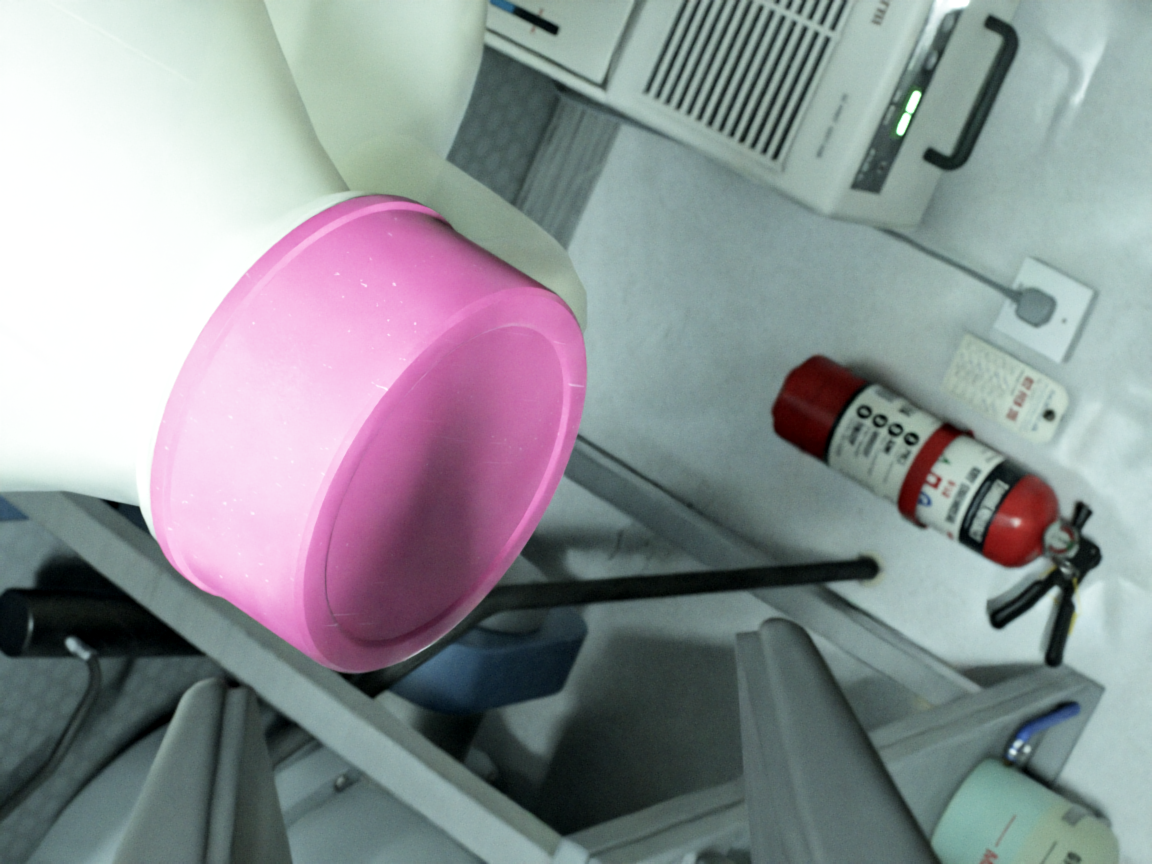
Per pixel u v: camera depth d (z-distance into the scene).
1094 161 2.255
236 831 0.086
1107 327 2.253
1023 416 2.280
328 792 1.990
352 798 2.006
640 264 2.533
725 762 2.493
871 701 2.400
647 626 2.540
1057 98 2.273
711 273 2.487
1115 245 2.246
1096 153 2.253
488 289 0.207
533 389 0.221
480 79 2.428
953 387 2.318
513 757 2.638
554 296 0.216
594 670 2.578
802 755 0.086
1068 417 2.278
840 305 2.408
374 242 0.209
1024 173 2.295
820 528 2.426
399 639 0.223
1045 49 2.278
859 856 0.080
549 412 0.226
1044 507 2.199
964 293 2.333
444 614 0.229
